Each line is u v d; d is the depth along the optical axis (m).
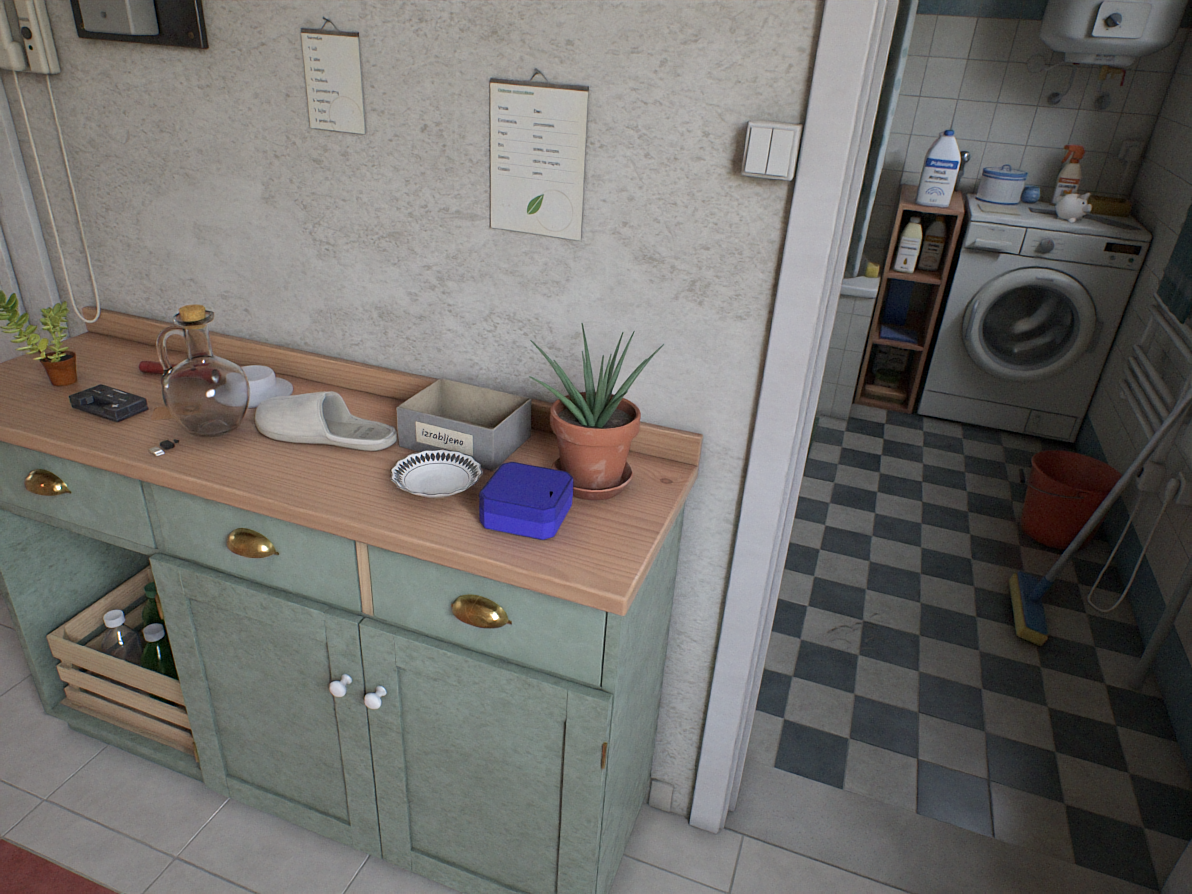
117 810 1.619
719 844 1.622
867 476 2.978
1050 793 1.774
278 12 1.232
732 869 1.576
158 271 1.541
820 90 1.006
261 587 1.280
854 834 1.656
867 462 3.074
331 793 1.453
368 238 1.347
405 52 1.189
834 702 1.978
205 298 1.529
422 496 1.146
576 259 1.234
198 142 1.384
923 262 3.326
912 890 1.555
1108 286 3.001
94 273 1.602
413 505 1.148
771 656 2.109
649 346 1.253
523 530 1.082
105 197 1.508
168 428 1.309
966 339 3.172
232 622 1.338
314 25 1.220
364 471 1.223
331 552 1.197
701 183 1.121
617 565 1.049
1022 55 3.222
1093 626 2.287
